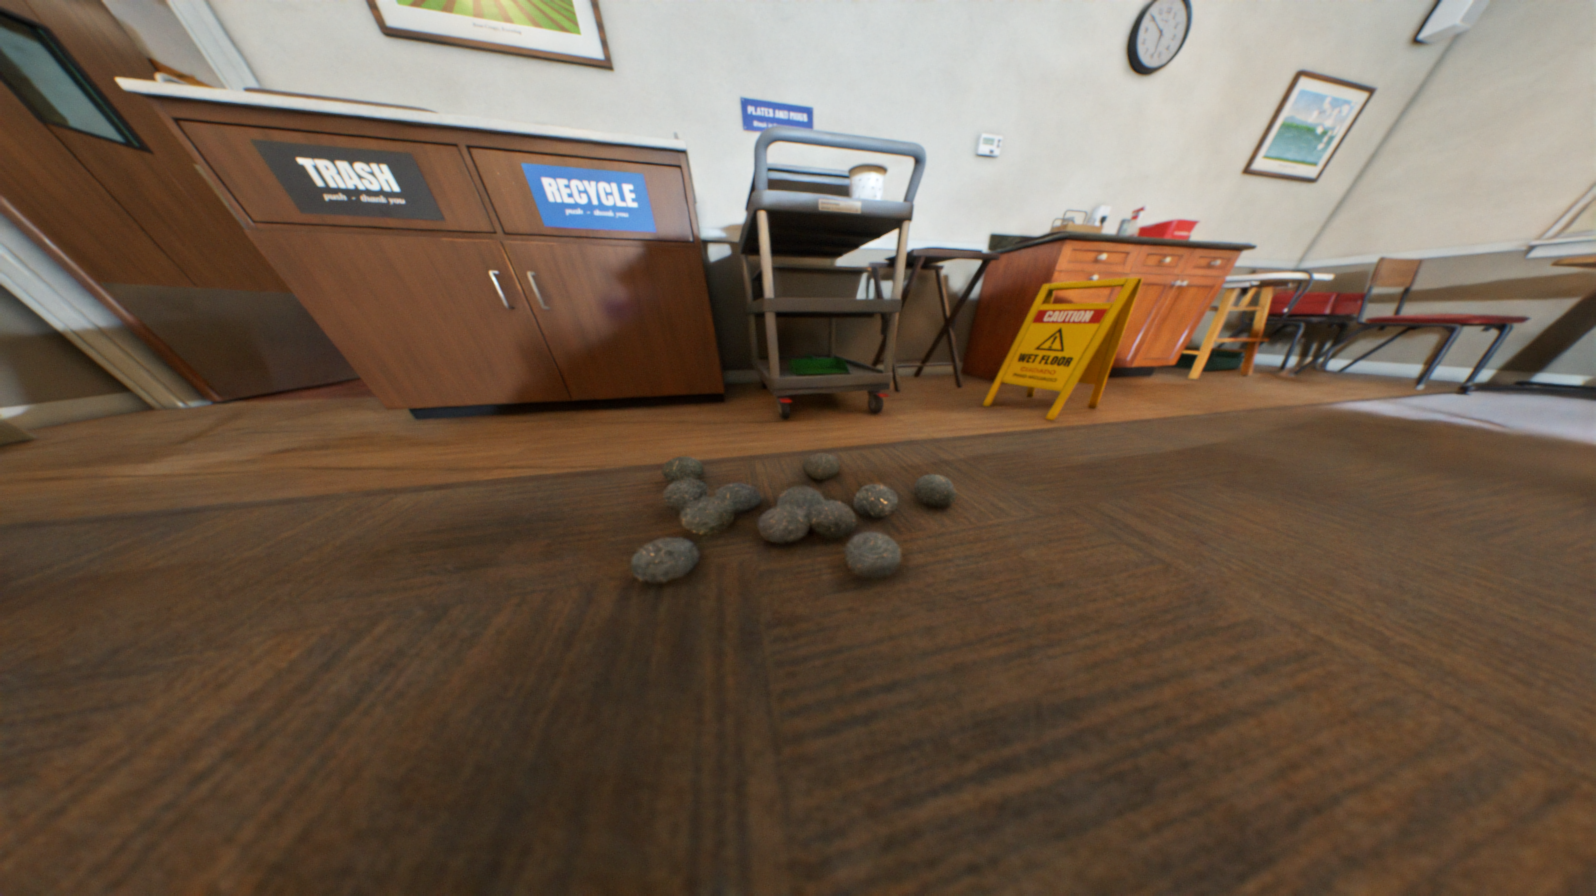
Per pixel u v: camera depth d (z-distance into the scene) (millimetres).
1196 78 1703
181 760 296
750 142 1436
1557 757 297
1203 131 1850
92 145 1294
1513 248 1836
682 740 310
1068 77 1576
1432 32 1782
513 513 670
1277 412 1373
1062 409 1421
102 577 506
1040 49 1497
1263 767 291
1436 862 240
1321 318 2179
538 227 1047
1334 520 644
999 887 230
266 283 1734
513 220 1025
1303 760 296
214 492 752
